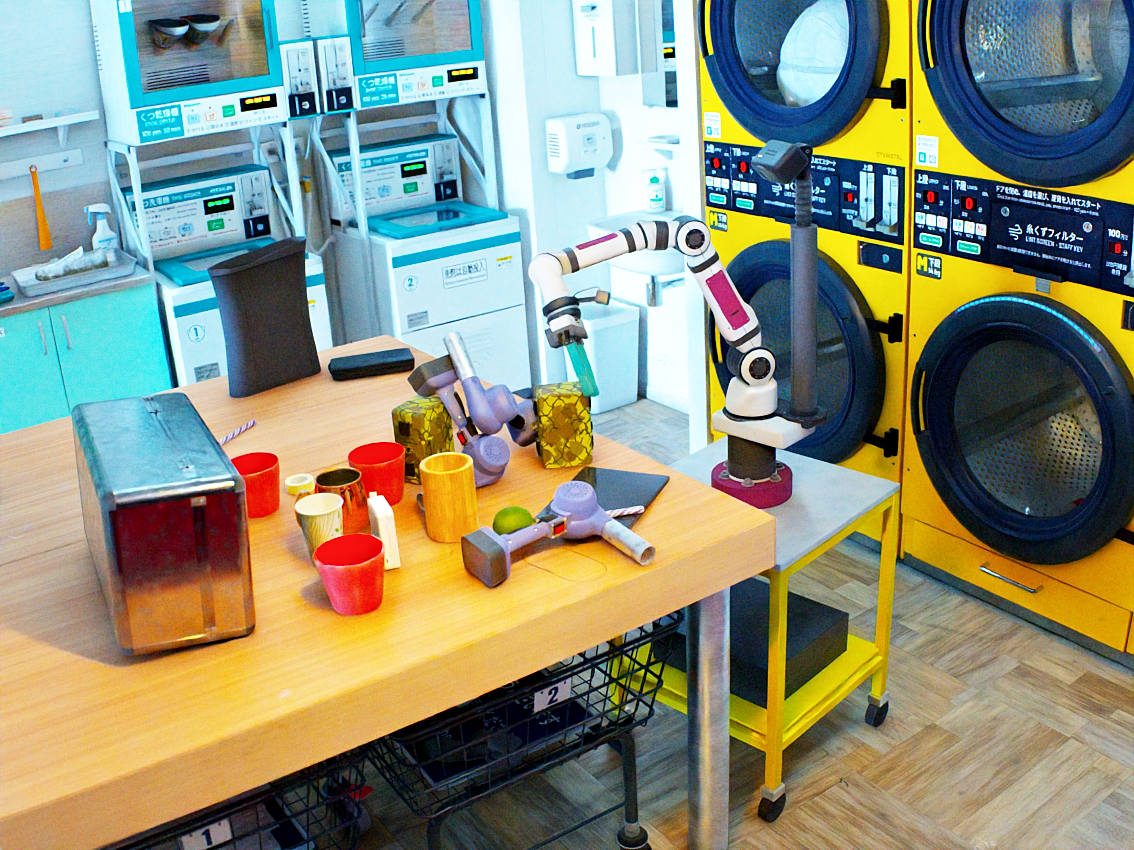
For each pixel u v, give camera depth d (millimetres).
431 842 1854
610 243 2088
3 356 3552
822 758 2484
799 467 2469
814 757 2490
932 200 2817
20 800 1316
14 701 1526
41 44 3819
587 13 4192
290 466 2282
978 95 2585
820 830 2263
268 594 1793
